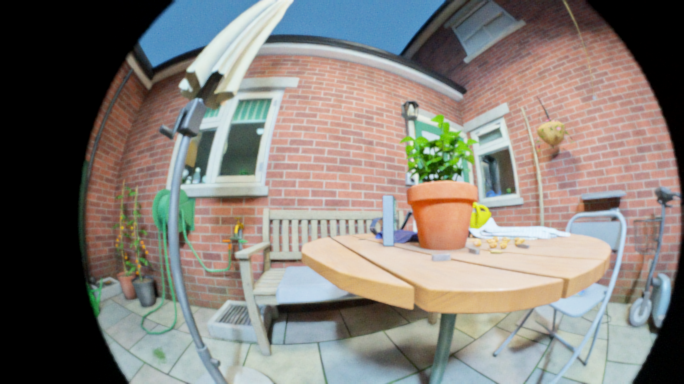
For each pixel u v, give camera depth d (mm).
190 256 820
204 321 658
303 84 1253
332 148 1379
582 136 681
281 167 1204
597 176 617
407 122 1712
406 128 1678
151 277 500
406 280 121
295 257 1153
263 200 1142
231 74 299
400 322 1128
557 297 65
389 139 1608
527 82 1052
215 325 588
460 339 828
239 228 1043
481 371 512
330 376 567
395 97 1669
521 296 74
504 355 567
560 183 1013
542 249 162
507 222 1632
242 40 242
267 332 816
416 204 253
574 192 876
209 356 236
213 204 950
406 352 777
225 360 433
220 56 221
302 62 1228
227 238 1000
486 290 83
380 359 724
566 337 435
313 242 356
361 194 1474
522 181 1430
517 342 627
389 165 1595
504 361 522
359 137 1482
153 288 469
